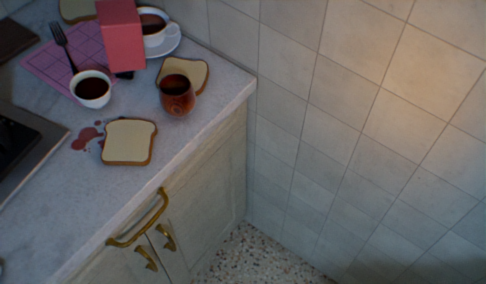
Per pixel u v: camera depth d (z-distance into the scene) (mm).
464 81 689
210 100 945
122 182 820
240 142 1211
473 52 643
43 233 754
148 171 837
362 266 1433
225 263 1684
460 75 685
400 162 928
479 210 890
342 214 1253
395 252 1230
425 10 640
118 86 943
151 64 986
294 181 1281
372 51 755
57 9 1055
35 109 891
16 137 821
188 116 916
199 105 935
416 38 684
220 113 931
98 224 771
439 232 1031
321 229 1413
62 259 732
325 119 975
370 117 881
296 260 1715
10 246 736
